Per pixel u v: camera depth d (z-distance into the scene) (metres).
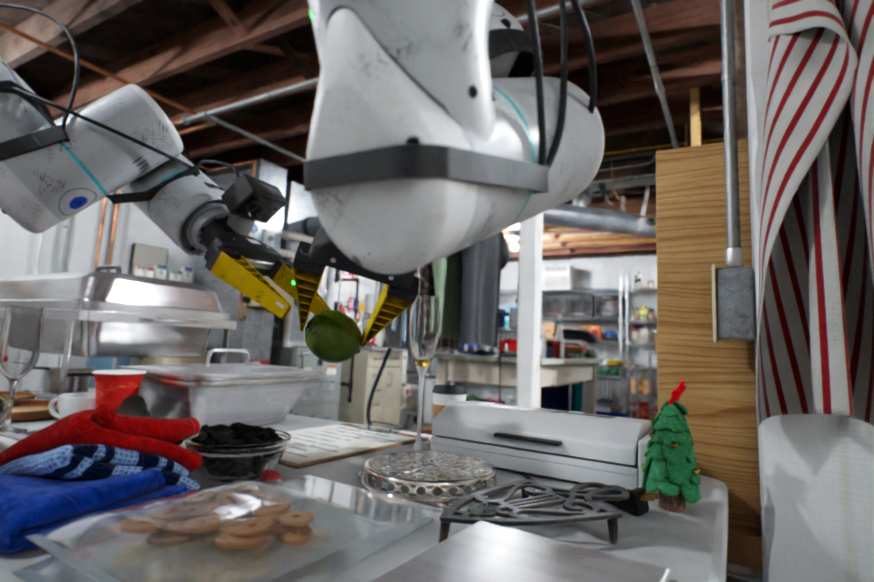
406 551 0.438
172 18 2.421
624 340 6.545
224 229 0.660
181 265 3.918
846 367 0.517
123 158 0.621
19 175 0.561
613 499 0.532
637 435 0.675
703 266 0.821
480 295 2.435
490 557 0.349
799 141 0.570
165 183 0.667
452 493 0.617
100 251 3.417
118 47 2.688
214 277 3.769
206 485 0.604
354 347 0.589
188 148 3.781
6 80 0.597
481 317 2.466
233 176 3.823
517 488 0.554
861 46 0.538
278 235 3.816
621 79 2.624
